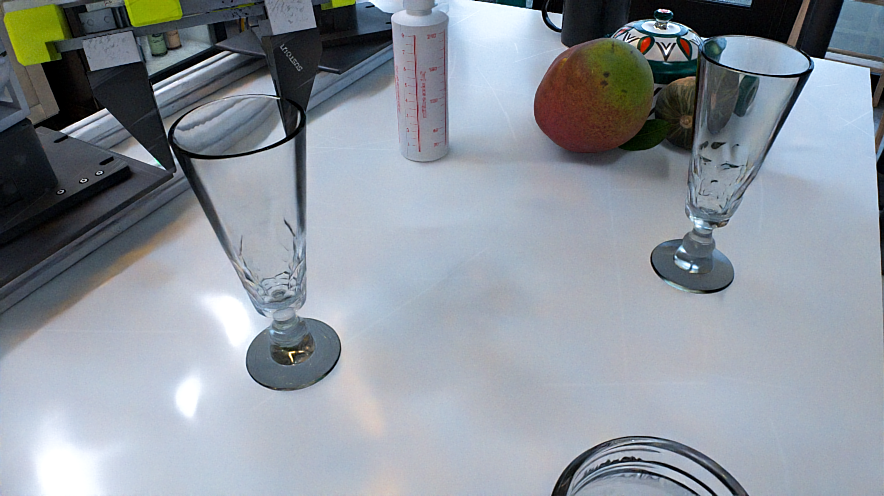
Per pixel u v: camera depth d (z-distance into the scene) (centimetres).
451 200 55.6
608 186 57.0
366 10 85.1
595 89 51.9
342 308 44.9
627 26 66.4
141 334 43.0
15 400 38.4
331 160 61.6
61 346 42.2
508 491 33.3
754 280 46.4
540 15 96.0
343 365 40.6
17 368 40.6
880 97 245.6
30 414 37.6
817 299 44.6
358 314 44.3
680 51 62.4
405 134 59.5
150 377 39.9
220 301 45.6
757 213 53.3
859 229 51.2
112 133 64.8
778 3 245.6
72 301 45.8
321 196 56.5
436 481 33.9
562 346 41.6
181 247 50.9
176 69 240.0
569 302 44.9
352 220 53.4
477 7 99.6
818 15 144.9
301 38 31.5
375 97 73.0
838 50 235.2
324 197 56.4
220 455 35.3
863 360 39.8
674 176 58.2
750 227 51.7
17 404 38.2
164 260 49.6
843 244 49.6
